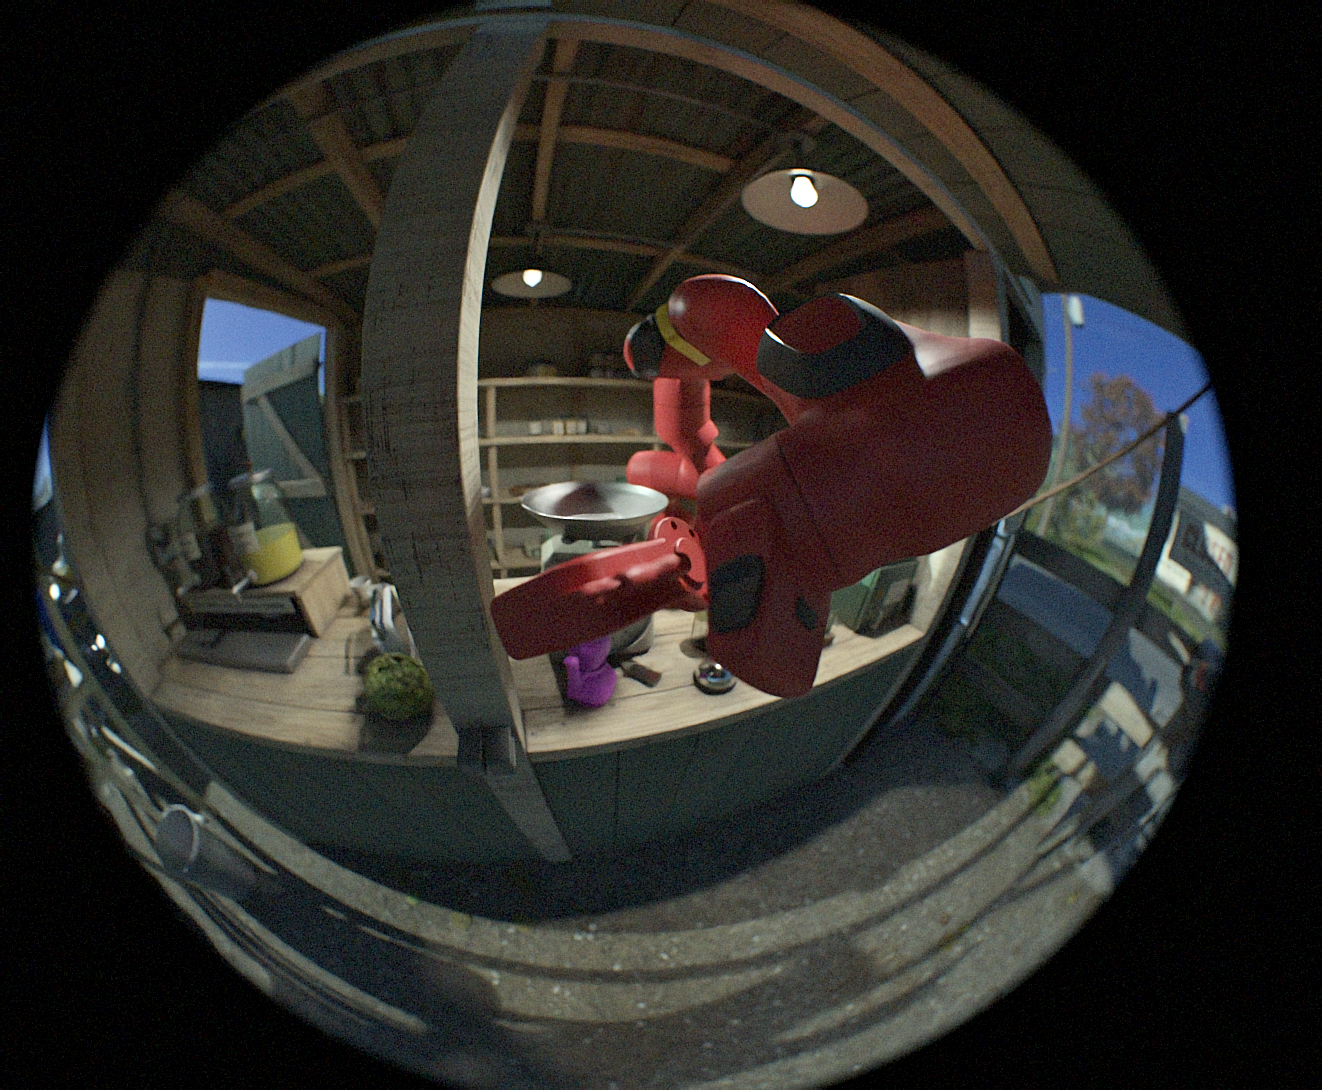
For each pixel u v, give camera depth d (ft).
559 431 5.932
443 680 1.097
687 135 1.346
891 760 3.580
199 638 1.203
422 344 0.651
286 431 4.044
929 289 1.652
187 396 1.006
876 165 1.058
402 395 0.692
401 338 0.623
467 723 1.224
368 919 1.095
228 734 0.839
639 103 0.929
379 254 0.478
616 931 1.757
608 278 4.851
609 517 2.233
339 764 1.203
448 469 0.816
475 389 0.949
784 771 2.773
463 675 1.111
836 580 0.420
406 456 0.764
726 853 2.693
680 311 1.038
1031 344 1.623
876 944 0.981
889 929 1.105
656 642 2.316
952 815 2.272
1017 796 1.901
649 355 1.462
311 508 4.815
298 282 2.134
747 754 2.184
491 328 5.440
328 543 5.148
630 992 1.003
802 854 2.513
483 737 1.286
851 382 0.377
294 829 1.494
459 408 0.763
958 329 1.570
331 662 1.671
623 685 1.913
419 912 1.477
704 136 1.335
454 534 0.896
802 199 1.310
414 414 0.725
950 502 0.287
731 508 0.448
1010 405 0.206
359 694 1.503
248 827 1.201
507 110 0.306
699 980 1.119
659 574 0.425
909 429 0.296
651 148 1.536
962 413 0.249
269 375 3.526
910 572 2.322
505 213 2.583
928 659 2.493
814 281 4.052
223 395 6.866
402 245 0.490
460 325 0.664
